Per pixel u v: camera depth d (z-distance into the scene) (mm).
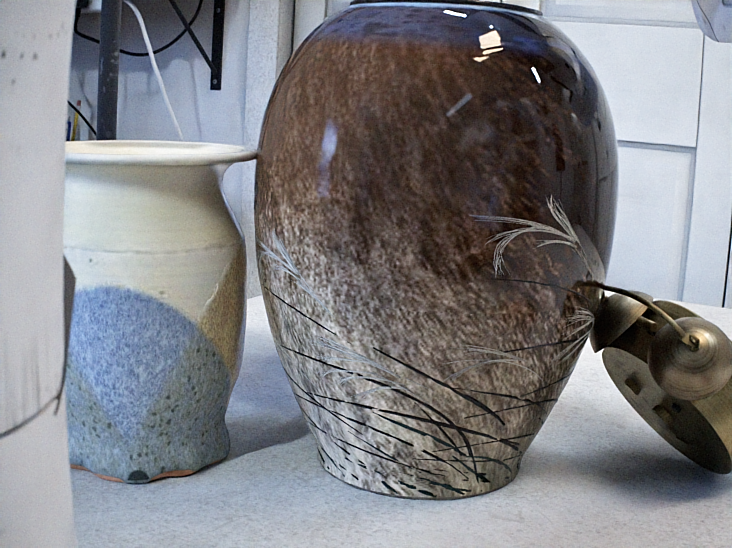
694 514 572
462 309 517
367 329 528
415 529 542
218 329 580
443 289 513
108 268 542
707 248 1336
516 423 570
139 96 1740
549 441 696
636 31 1340
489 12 533
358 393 551
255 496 574
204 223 570
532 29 536
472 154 500
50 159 155
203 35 1653
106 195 550
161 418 572
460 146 500
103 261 541
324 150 520
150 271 546
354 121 511
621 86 1363
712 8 682
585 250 543
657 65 1333
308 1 1587
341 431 576
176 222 557
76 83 1813
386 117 505
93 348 549
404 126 502
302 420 716
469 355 528
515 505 581
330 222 522
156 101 1722
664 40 1323
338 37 539
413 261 510
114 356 550
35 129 147
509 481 612
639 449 685
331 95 522
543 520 560
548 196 515
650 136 1353
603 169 546
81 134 1823
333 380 556
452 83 503
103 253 541
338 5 1565
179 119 1701
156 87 1718
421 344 524
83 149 635
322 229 526
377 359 534
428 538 531
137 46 1728
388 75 509
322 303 537
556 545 528
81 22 1789
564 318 547
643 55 1341
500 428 564
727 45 1282
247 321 1009
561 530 547
